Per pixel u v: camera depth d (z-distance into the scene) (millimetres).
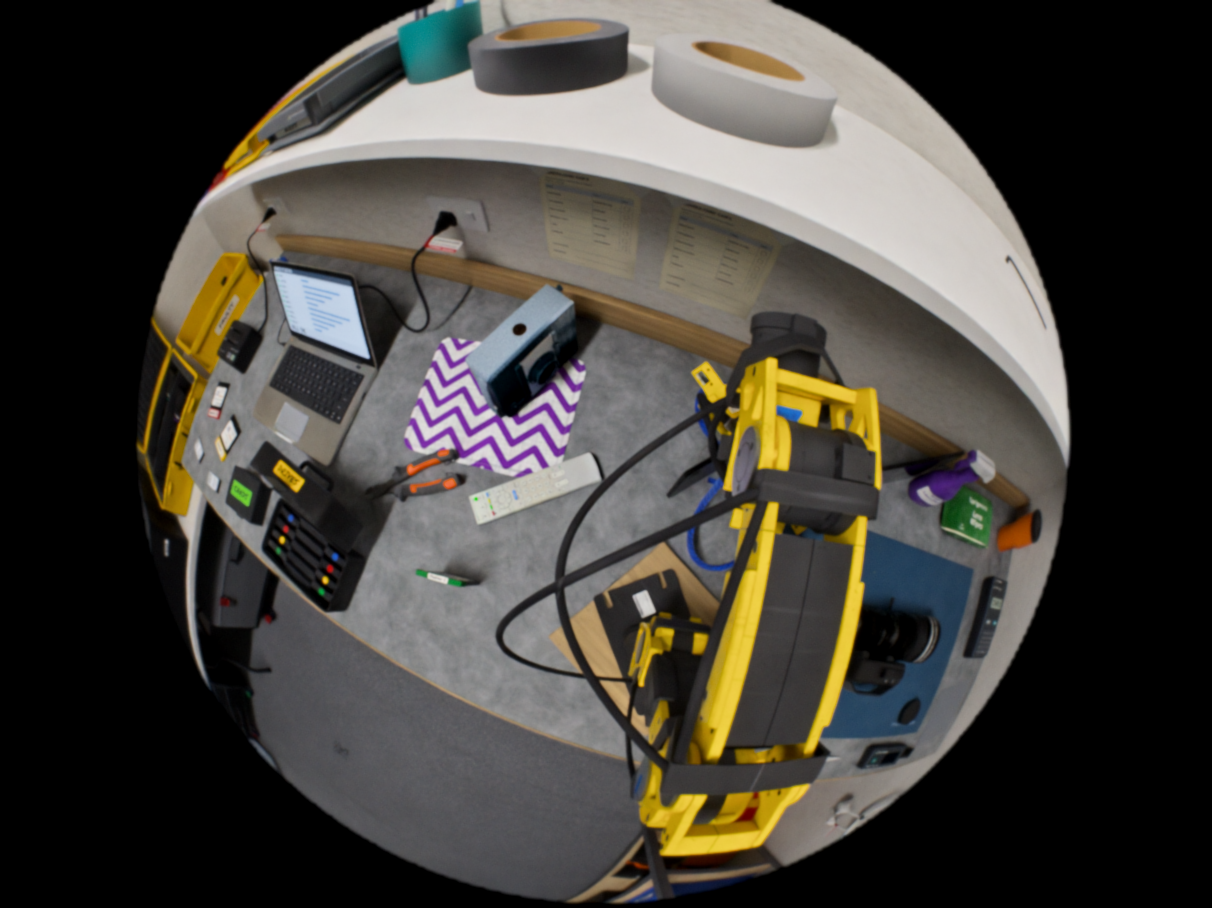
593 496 280
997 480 612
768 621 183
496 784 1204
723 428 409
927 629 507
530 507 665
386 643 593
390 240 760
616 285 689
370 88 229
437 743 1255
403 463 692
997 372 418
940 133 176
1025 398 401
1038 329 174
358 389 722
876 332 521
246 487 623
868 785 662
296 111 172
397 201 627
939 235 186
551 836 1108
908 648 502
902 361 542
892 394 627
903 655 508
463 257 753
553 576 639
